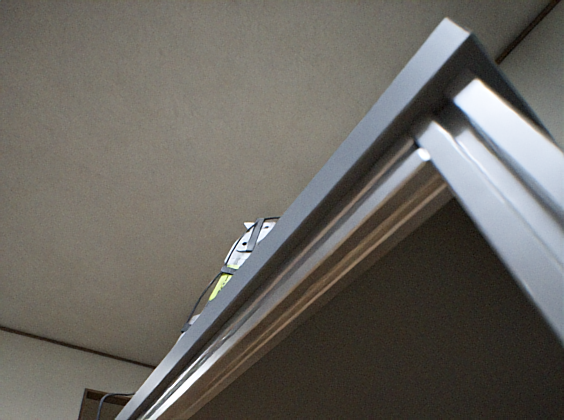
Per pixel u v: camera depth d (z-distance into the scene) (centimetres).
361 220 22.0
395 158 21.0
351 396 49.1
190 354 39.2
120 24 135.8
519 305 34.5
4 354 270.5
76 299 258.4
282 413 52.7
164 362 44.6
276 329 30.8
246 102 159.2
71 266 233.0
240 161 181.1
